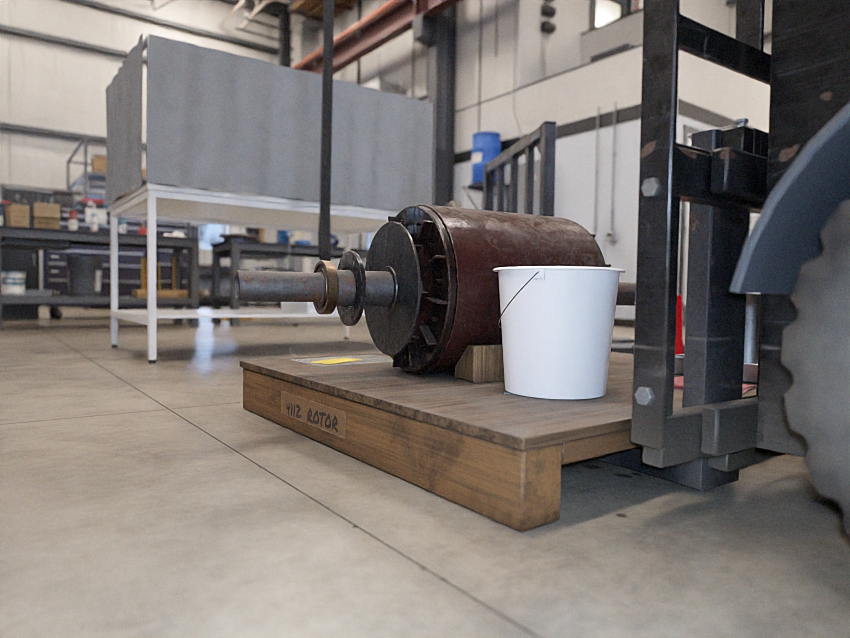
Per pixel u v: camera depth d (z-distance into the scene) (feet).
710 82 23.945
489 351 4.753
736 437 3.248
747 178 3.187
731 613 2.208
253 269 48.417
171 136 9.397
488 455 3.117
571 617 2.174
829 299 2.213
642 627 2.110
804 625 2.125
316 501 3.354
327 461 4.158
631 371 5.561
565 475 3.919
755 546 2.816
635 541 2.865
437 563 2.602
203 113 9.689
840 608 2.244
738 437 3.258
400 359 5.244
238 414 5.693
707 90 23.835
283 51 47.902
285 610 2.191
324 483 3.675
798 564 2.624
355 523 3.042
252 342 13.806
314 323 22.794
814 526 3.071
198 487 3.552
